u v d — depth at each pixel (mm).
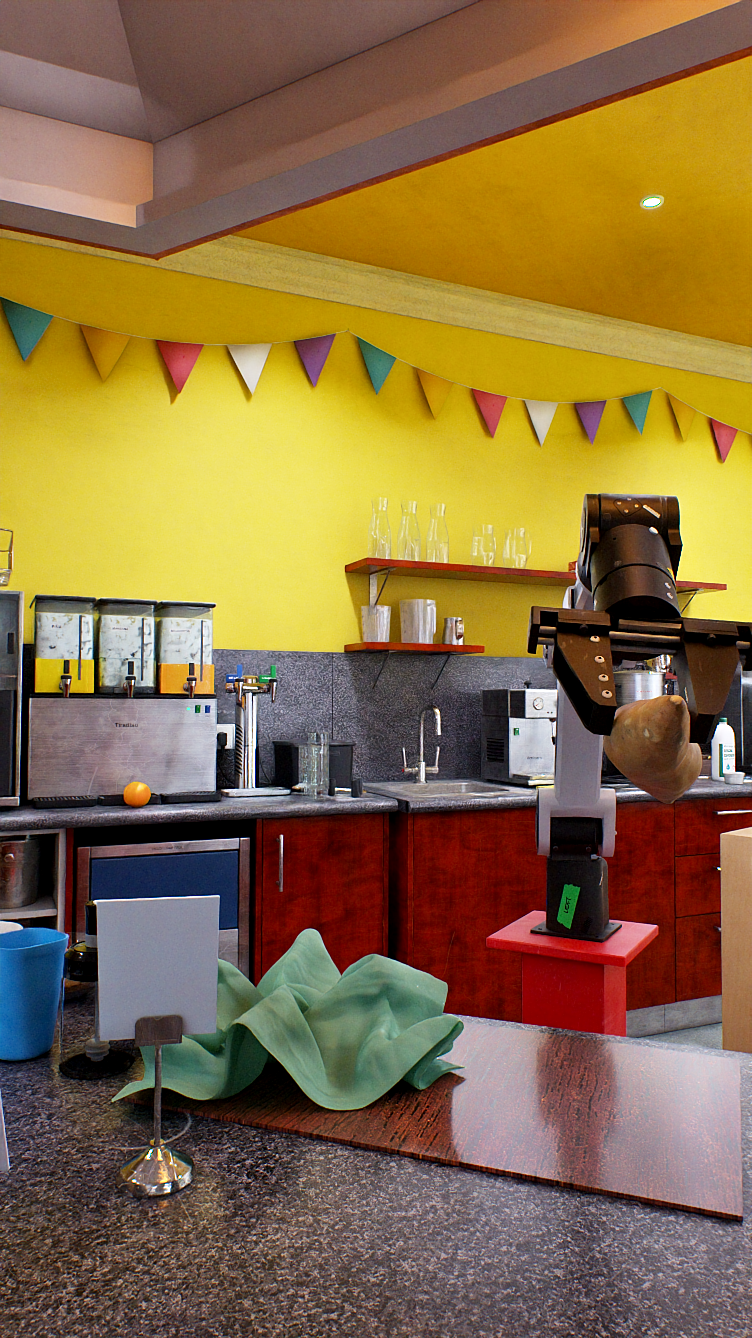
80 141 1358
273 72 1259
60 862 2520
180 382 3253
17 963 768
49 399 3108
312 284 3488
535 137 2717
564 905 1088
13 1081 738
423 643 3412
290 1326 450
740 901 1982
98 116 1353
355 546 3550
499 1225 538
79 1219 542
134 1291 476
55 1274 490
